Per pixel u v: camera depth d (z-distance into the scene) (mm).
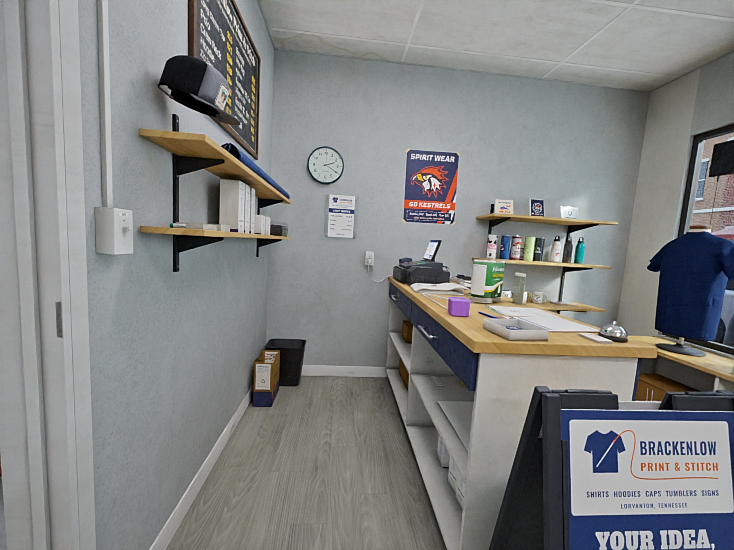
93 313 803
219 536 1276
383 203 2731
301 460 1743
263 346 2685
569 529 702
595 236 2929
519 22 2068
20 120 640
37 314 691
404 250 2791
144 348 1024
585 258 2944
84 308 759
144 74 954
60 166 675
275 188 1951
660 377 2470
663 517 735
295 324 2781
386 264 2791
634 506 731
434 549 1277
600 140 2833
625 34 2118
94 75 768
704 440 763
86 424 783
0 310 688
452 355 1189
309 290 2759
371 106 2634
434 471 1582
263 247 2510
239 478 1587
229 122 1121
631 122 2839
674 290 2224
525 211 2846
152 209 1028
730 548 743
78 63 707
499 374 1011
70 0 679
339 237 2731
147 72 967
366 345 2857
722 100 2274
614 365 1042
